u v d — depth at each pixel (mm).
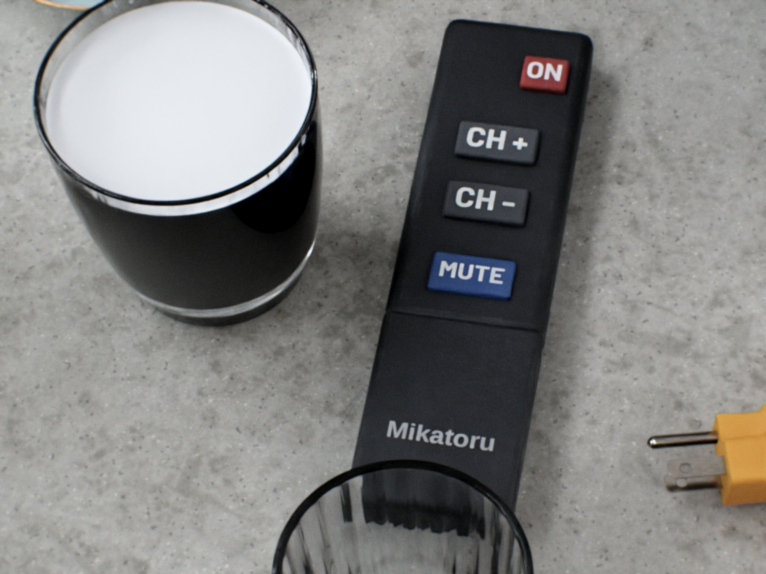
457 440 614
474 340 629
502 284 635
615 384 647
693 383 646
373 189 683
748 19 709
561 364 651
